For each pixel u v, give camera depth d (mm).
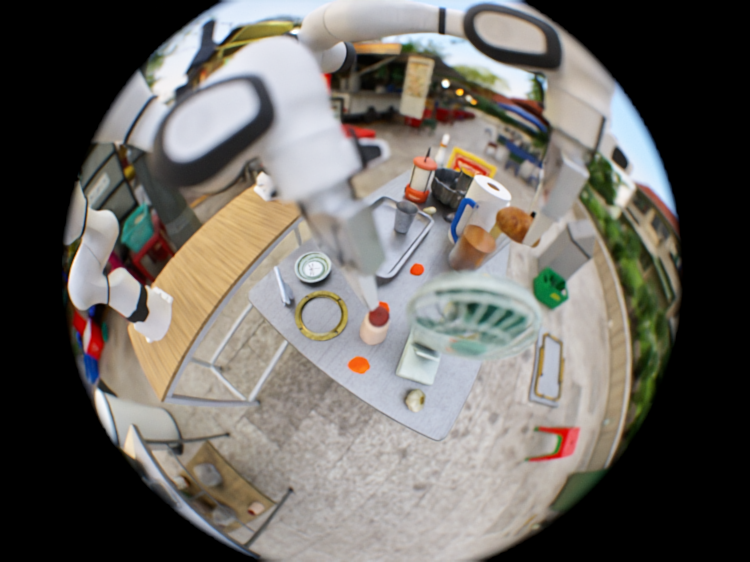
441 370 382
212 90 53
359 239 180
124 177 497
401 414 321
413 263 548
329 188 169
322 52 189
